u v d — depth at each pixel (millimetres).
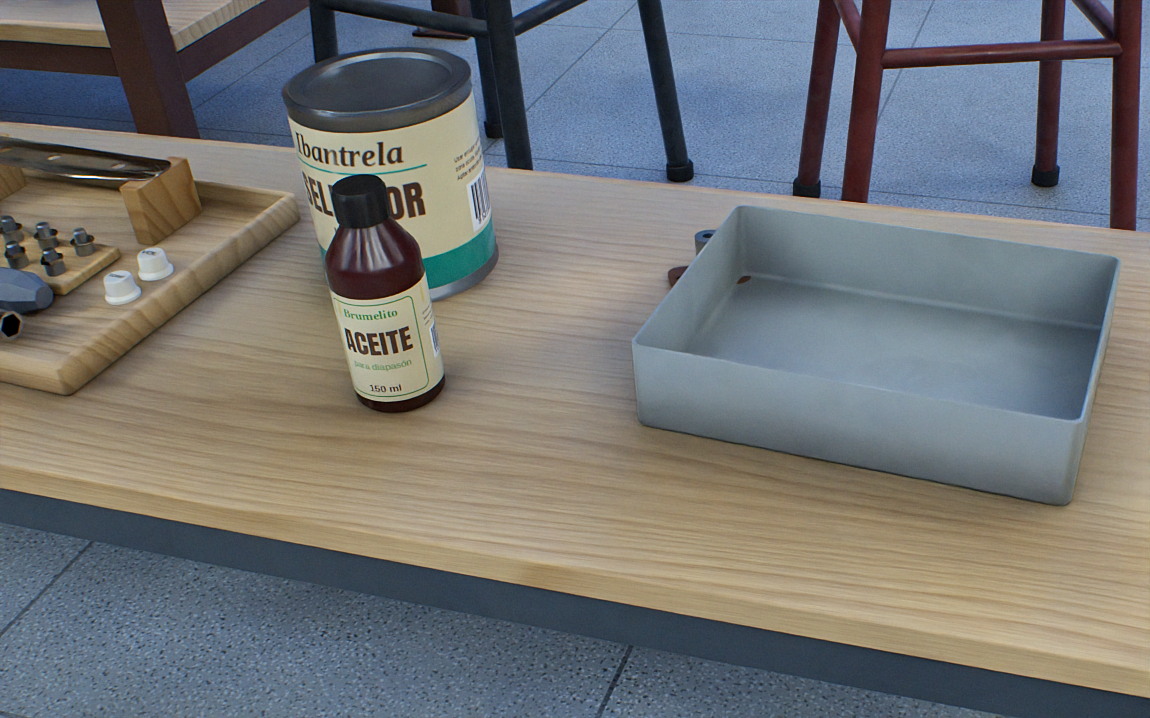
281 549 634
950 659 547
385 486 629
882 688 573
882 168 1330
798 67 1564
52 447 663
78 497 650
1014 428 583
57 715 764
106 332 717
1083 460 629
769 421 630
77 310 764
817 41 1171
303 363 720
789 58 1589
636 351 634
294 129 723
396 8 1092
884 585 563
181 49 1192
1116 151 1024
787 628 563
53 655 804
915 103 1465
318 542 618
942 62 976
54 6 1258
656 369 636
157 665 795
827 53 1175
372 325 643
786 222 746
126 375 716
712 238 718
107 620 828
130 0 1113
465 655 795
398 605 832
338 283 633
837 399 608
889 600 555
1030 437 583
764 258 766
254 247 822
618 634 601
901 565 573
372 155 709
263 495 626
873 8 949
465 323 749
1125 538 583
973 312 734
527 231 839
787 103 1475
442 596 620
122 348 730
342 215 621
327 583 639
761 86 1519
